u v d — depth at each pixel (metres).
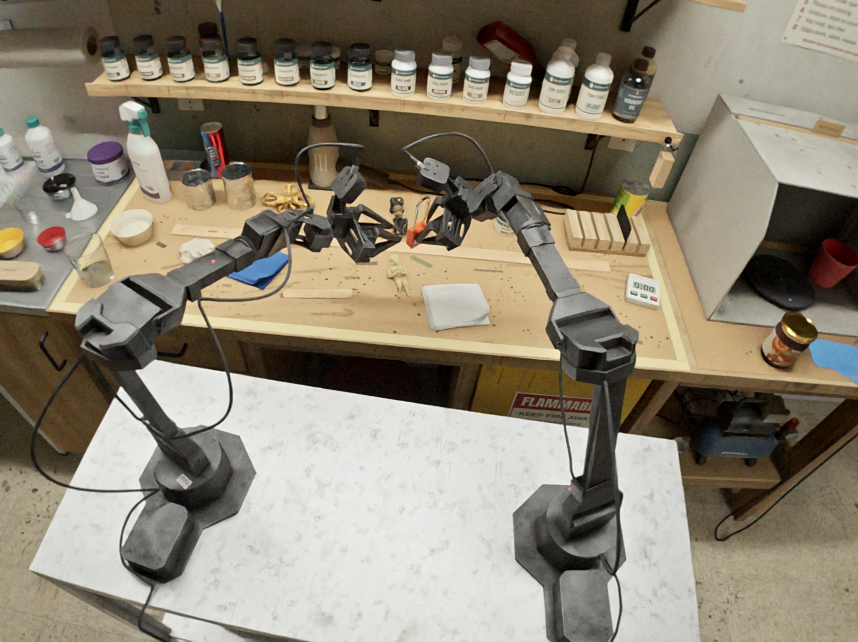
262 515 0.937
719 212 1.181
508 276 1.251
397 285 1.190
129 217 1.260
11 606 1.456
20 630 1.416
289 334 1.098
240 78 1.145
